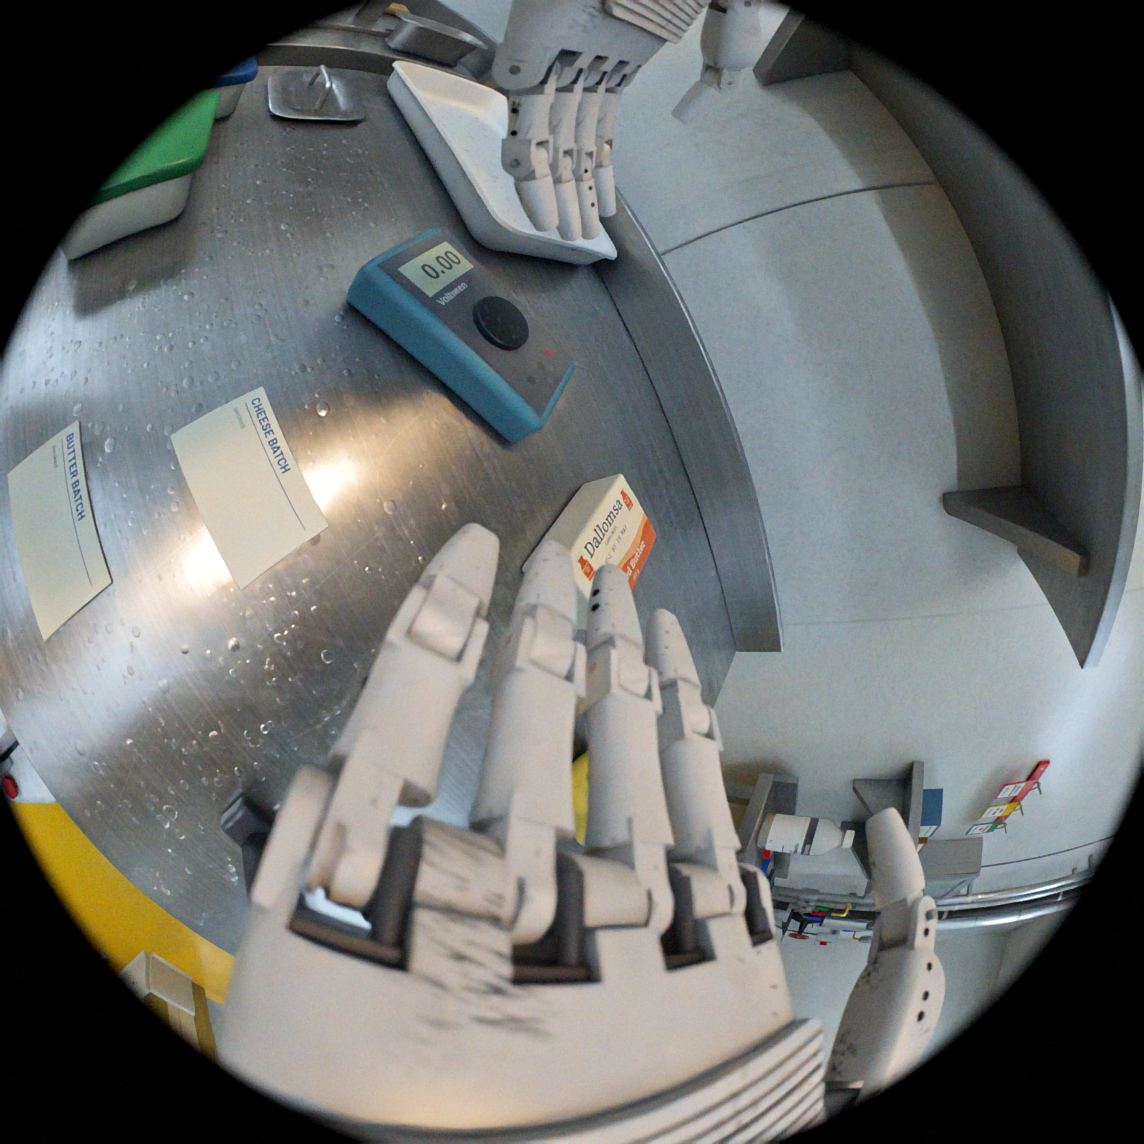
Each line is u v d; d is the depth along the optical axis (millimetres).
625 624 88
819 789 683
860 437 346
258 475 126
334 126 94
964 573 312
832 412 355
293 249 118
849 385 322
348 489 163
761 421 420
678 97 166
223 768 98
